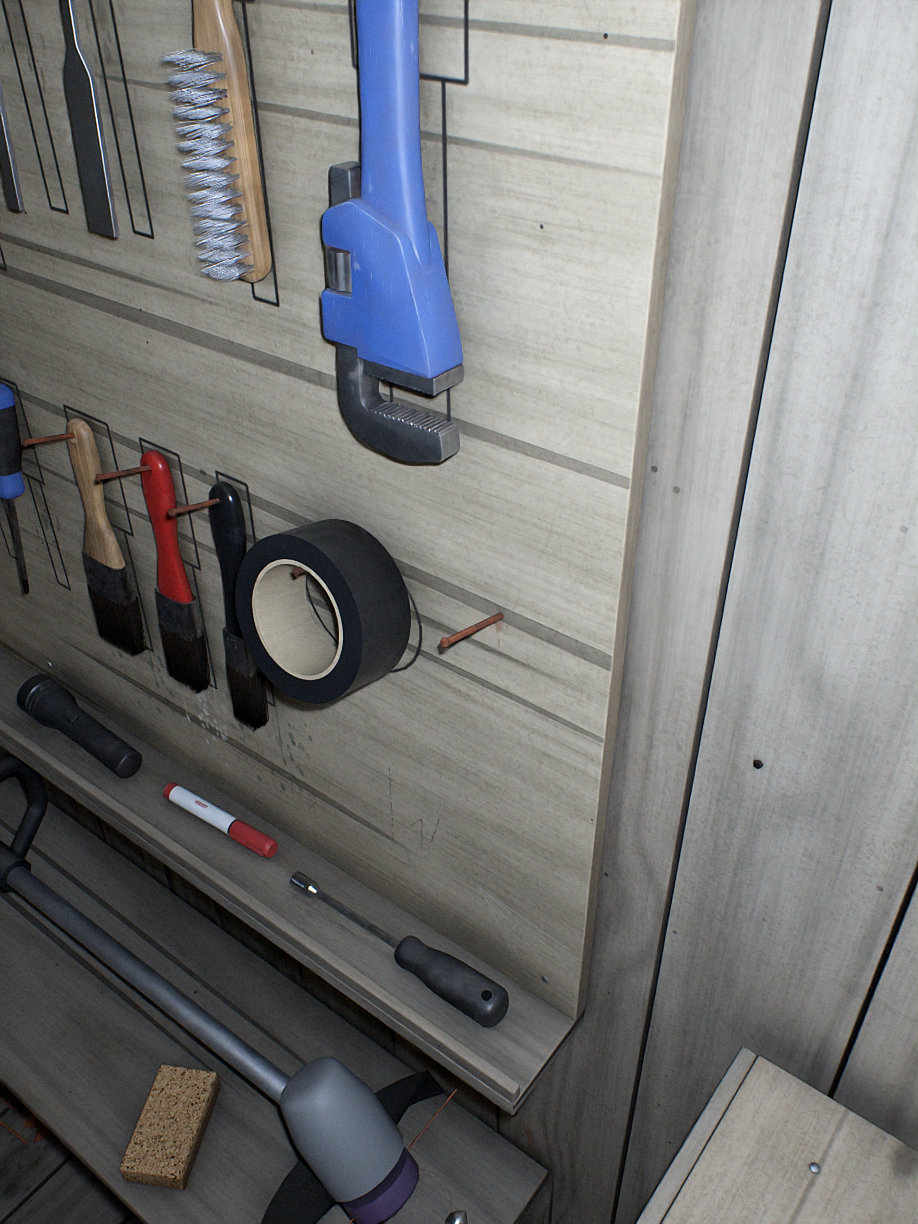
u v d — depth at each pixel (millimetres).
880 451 478
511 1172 1046
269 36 549
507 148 496
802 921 659
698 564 571
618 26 436
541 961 832
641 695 647
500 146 497
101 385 815
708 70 442
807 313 468
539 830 748
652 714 649
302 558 673
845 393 475
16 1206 1506
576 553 595
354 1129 908
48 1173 1540
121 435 833
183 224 664
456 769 774
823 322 465
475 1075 806
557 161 483
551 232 503
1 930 1278
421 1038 836
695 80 447
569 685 653
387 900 941
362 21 481
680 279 496
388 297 539
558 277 513
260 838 976
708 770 645
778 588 549
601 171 472
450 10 479
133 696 1064
